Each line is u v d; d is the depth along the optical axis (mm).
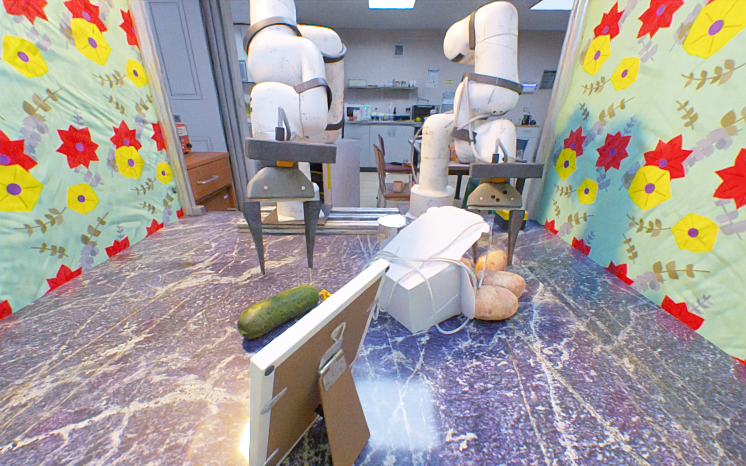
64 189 572
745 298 410
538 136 5562
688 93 488
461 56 632
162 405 344
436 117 741
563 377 388
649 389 373
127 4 713
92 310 501
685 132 492
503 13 532
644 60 568
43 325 466
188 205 923
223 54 2470
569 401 356
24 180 506
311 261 496
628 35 604
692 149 480
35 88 521
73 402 346
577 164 749
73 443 305
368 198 3817
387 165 3430
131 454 296
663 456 300
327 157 424
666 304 519
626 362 412
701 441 315
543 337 455
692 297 478
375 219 863
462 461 294
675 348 438
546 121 836
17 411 335
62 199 569
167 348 425
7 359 403
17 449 299
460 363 407
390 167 3317
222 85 2554
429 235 493
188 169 1394
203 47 2413
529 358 417
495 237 809
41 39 529
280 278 602
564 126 801
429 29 4909
